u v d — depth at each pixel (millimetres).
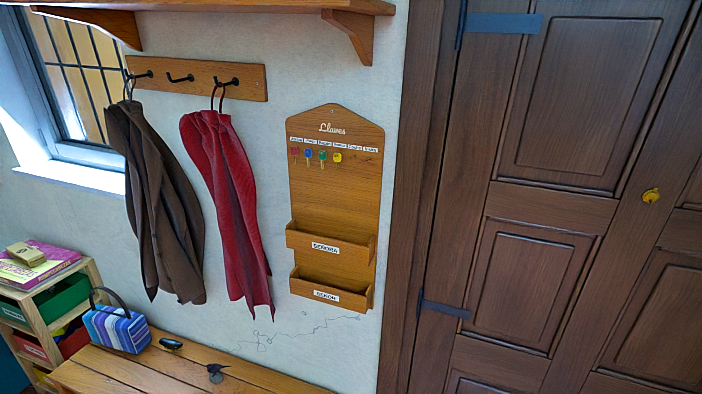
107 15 902
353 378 1338
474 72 745
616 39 644
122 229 1438
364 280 1083
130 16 961
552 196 800
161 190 1096
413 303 1076
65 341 1601
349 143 898
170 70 987
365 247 956
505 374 1074
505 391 1117
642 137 695
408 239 963
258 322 1392
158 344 1589
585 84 690
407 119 820
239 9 677
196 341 1622
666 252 780
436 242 957
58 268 1491
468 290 992
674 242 754
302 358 1395
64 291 1559
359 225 999
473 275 969
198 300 1286
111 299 1729
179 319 1589
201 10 782
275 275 1238
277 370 1494
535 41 696
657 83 659
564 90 706
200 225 1211
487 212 870
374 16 760
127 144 985
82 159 1495
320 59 846
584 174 763
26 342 1595
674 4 605
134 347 1506
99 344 1580
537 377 1037
